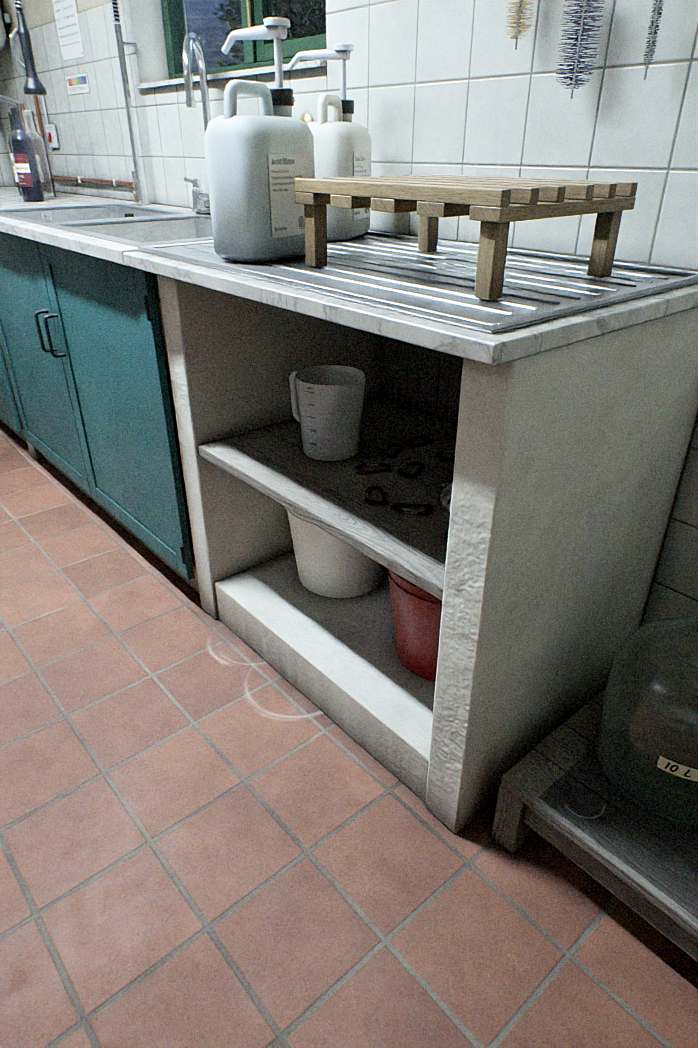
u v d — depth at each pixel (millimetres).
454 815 1189
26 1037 935
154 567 1979
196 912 1088
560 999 978
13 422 2642
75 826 1225
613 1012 963
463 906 1097
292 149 1154
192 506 1627
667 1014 961
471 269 1152
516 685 1133
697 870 982
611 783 1117
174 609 1799
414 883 1131
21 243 1886
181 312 1368
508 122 1304
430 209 917
